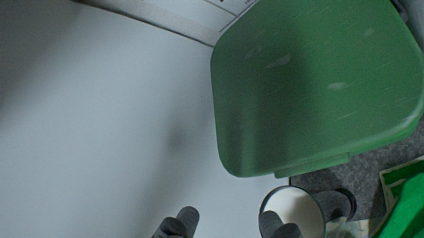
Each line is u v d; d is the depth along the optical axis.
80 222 0.204
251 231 0.336
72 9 0.262
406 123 0.105
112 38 0.290
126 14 0.337
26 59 0.211
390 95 0.115
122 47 0.296
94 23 0.278
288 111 0.182
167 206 0.270
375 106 0.122
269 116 0.199
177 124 0.315
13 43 0.203
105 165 0.240
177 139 0.308
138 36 0.317
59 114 0.223
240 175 0.218
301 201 0.279
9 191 0.167
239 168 0.220
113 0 0.304
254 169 0.203
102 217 0.220
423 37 0.157
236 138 0.231
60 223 0.191
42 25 0.231
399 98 0.109
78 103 0.240
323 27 0.162
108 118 0.258
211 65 0.295
